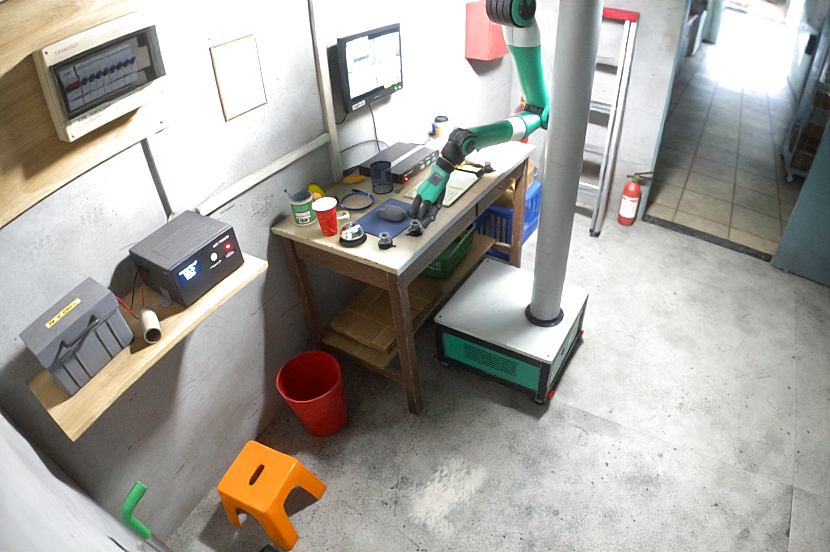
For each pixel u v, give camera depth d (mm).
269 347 1692
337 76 1519
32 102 640
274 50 1226
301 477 1492
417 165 1767
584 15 1101
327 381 1852
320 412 1659
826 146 2226
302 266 1631
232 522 1480
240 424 1650
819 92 3262
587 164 3003
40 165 714
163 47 898
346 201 1629
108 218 942
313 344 1947
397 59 1671
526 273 2110
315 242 1441
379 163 1647
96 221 912
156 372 1226
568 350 2067
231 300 1444
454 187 1717
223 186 1261
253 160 1331
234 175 1284
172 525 1411
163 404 1280
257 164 1353
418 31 1819
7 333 749
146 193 1025
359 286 2133
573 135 1348
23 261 752
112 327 877
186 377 1346
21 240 733
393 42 1608
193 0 908
